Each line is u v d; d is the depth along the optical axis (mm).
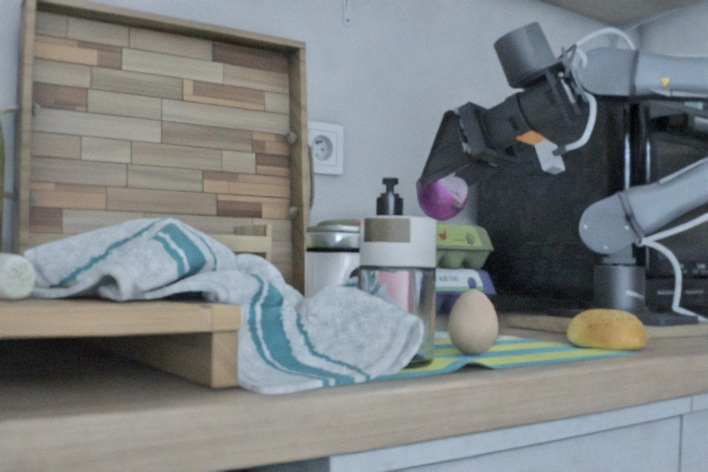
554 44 1541
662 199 919
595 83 949
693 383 699
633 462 670
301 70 1146
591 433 636
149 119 1039
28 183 904
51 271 532
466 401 534
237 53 1124
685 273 1129
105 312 430
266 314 542
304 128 1139
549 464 605
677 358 685
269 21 1168
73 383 480
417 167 1331
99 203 985
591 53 951
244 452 436
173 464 411
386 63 1295
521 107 983
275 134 1149
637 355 691
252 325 544
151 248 490
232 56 1119
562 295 1194
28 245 928
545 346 753
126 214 1004
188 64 1076
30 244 929
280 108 1157
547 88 954
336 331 561
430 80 1350
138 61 1034
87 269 531
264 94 1144
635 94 939
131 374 526
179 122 1061
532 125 977
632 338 715
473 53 1411
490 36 1437
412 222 575
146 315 444
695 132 1151
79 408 403
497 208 1299
